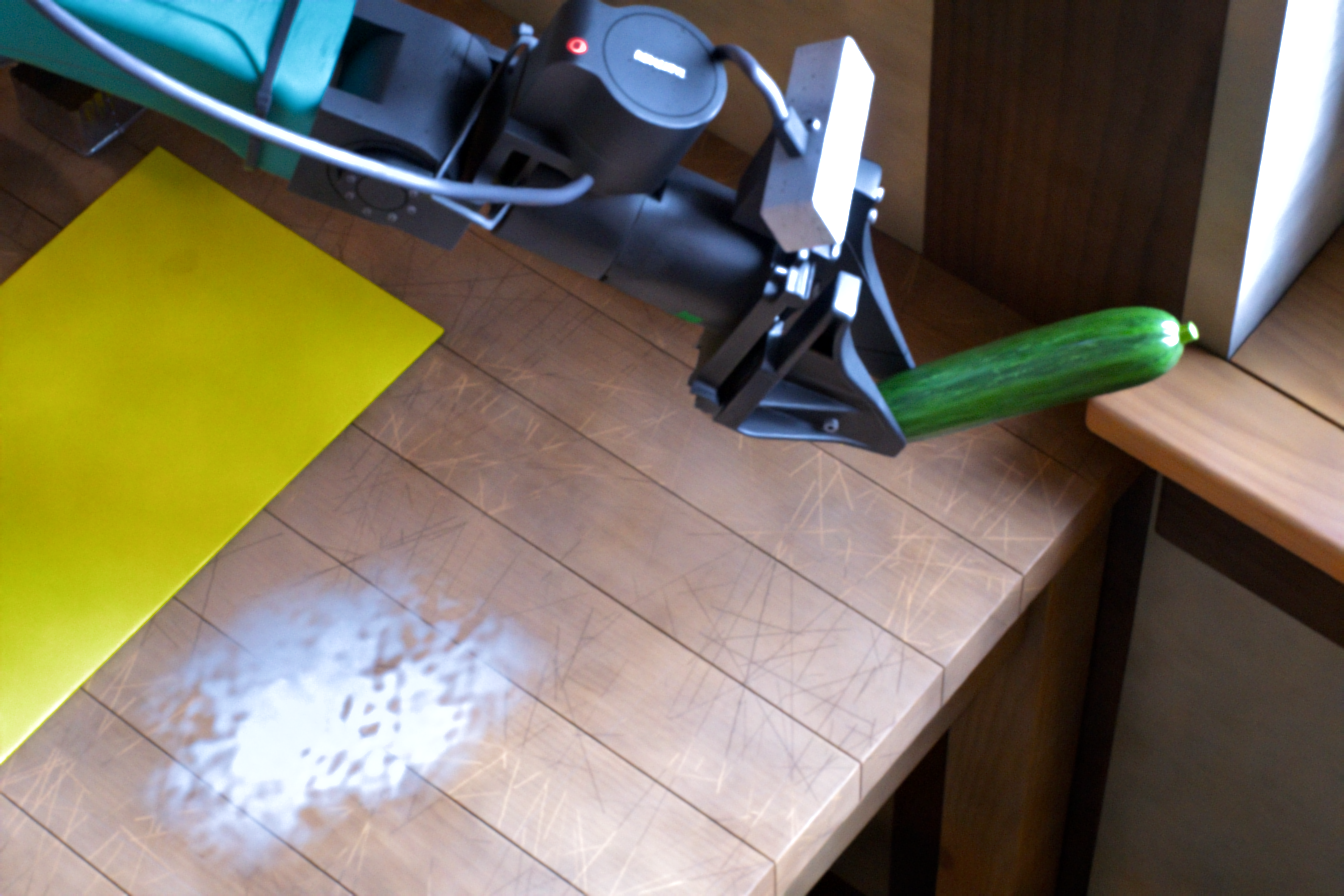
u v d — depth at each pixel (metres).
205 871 1.341
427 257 1.538
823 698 1.381
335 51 1.221
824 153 1.191
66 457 1.471
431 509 1.449
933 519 1.436
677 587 1.418
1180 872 1.778
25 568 1.435
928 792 1.922
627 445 1.466
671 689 1.387
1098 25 1.315
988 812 1.750
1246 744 1.634
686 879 1.331
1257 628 1.551
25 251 1.551
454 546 1.436
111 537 1.443
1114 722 1.710
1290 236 1.399
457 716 1.383
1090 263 1.435
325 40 1.222
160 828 1.355
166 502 1.454
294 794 1.362
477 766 1.367
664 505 1.445
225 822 1.355
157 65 1.216
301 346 1.505
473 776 1.365
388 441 1.473
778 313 1.246
